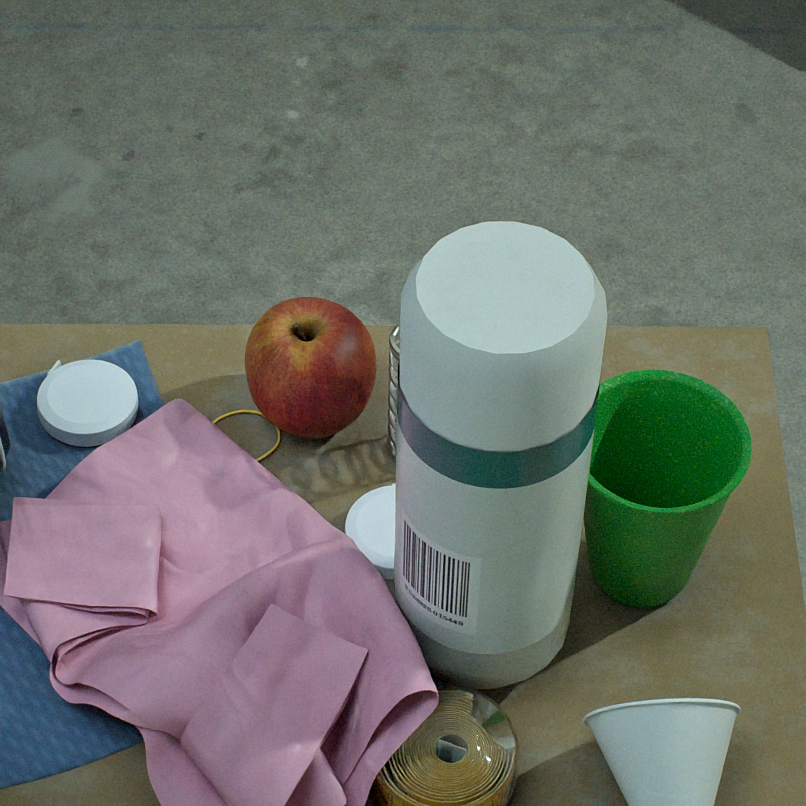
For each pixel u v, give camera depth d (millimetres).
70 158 2585
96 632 1121
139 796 1078
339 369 1164
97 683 1067
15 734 1097
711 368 1245
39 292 2460
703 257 2505
